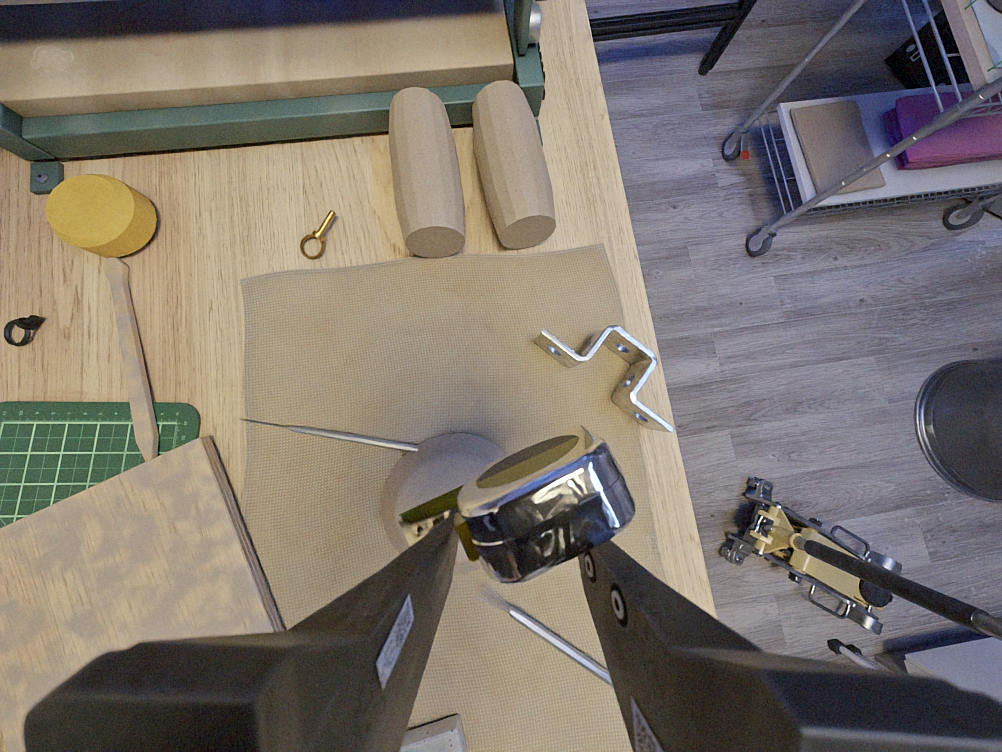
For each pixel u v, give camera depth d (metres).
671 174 1.303
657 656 0.059
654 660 0.060
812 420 1.191
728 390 1.192
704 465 1.151
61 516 0.250
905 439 1.197
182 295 0.293
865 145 1.095
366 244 0.307
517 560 0.081
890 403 1.213
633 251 0.318
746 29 1.415
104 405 0.274
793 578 0.989
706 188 1.302
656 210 1.279
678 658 0.053
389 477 0.270
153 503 0.254
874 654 1.091
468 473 0.259
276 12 0.285
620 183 0.328
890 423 1.203
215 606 0.246
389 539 0.264
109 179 0.275
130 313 0.283
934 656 0.985
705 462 1.152
